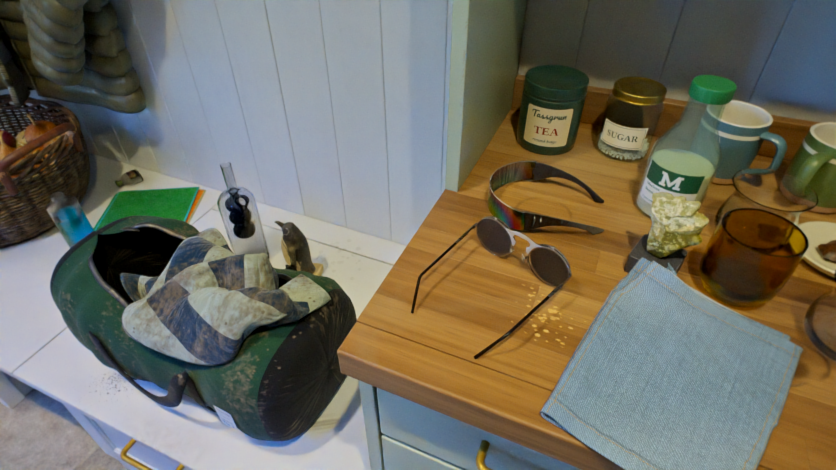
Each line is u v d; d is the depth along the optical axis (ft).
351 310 2.822
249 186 4.449
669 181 1.976
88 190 4.706
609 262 1.937
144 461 3.763
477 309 1.764
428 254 1.984
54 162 3.950
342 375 2.924
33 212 3.931
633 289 1.777
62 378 3.148
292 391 2.450
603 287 1.837
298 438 2.829
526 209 2.196
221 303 2.325
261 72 3.592
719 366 1.556
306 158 3.935
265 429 2.508
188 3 3.492
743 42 2.292
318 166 3.933
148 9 3.681
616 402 1.467
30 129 4.417
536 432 1.438
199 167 4.587
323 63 3.325
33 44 3.605
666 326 1.677
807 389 1.509
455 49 1.886
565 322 1.715
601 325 1.664
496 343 1.579
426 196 3.654
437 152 3.376
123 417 2.940
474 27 1.885
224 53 3.632
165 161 4.751
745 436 1.383
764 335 1.641
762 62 2.308
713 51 2.362
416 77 3.099
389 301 1.798
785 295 1.797
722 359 1.575
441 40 2.887
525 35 2.674
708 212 2.165
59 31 3.371
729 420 1.420
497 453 1.804
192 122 4.245
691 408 1.449
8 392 4.663
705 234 2.055
